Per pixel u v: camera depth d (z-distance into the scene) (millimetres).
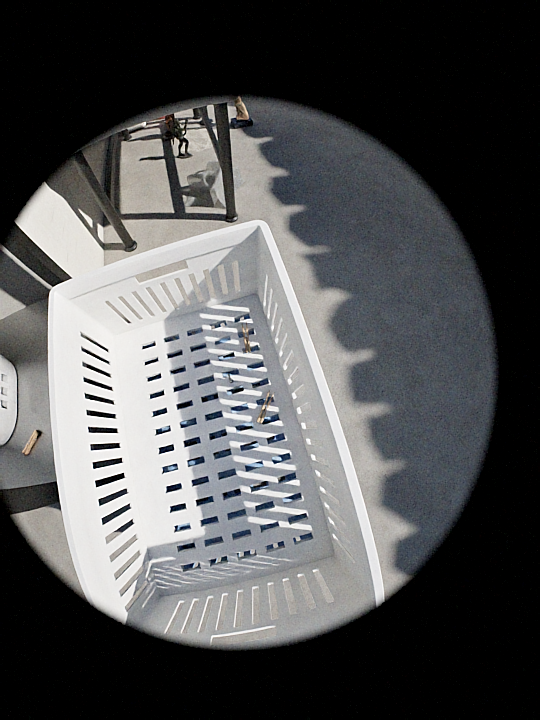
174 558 443
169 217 942
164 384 530
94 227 875
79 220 760
